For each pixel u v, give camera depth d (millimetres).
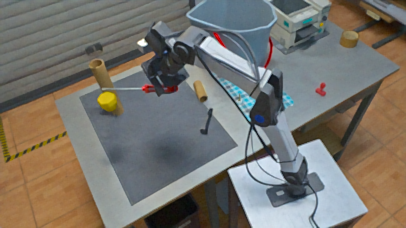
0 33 2099
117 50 2697
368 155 2118
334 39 1535
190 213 1866
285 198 983
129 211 1016
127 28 2611
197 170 1103
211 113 1241
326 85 1340
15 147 2263
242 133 1196
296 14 1413
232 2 1385
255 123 760
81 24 2359
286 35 1443
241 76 686
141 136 1202
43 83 2521
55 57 2427
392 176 2013
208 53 667
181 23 2875
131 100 1323
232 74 695
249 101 1292
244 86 704
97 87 1382
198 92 1285
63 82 2619
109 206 1029
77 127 1243
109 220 999
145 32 2726
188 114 1263
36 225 1891
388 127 2258
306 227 927
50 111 2471
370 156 2112
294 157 846
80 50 2502
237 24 1454
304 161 893
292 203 975
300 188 906
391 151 2131
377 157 2105
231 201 1200
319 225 929
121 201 1039
